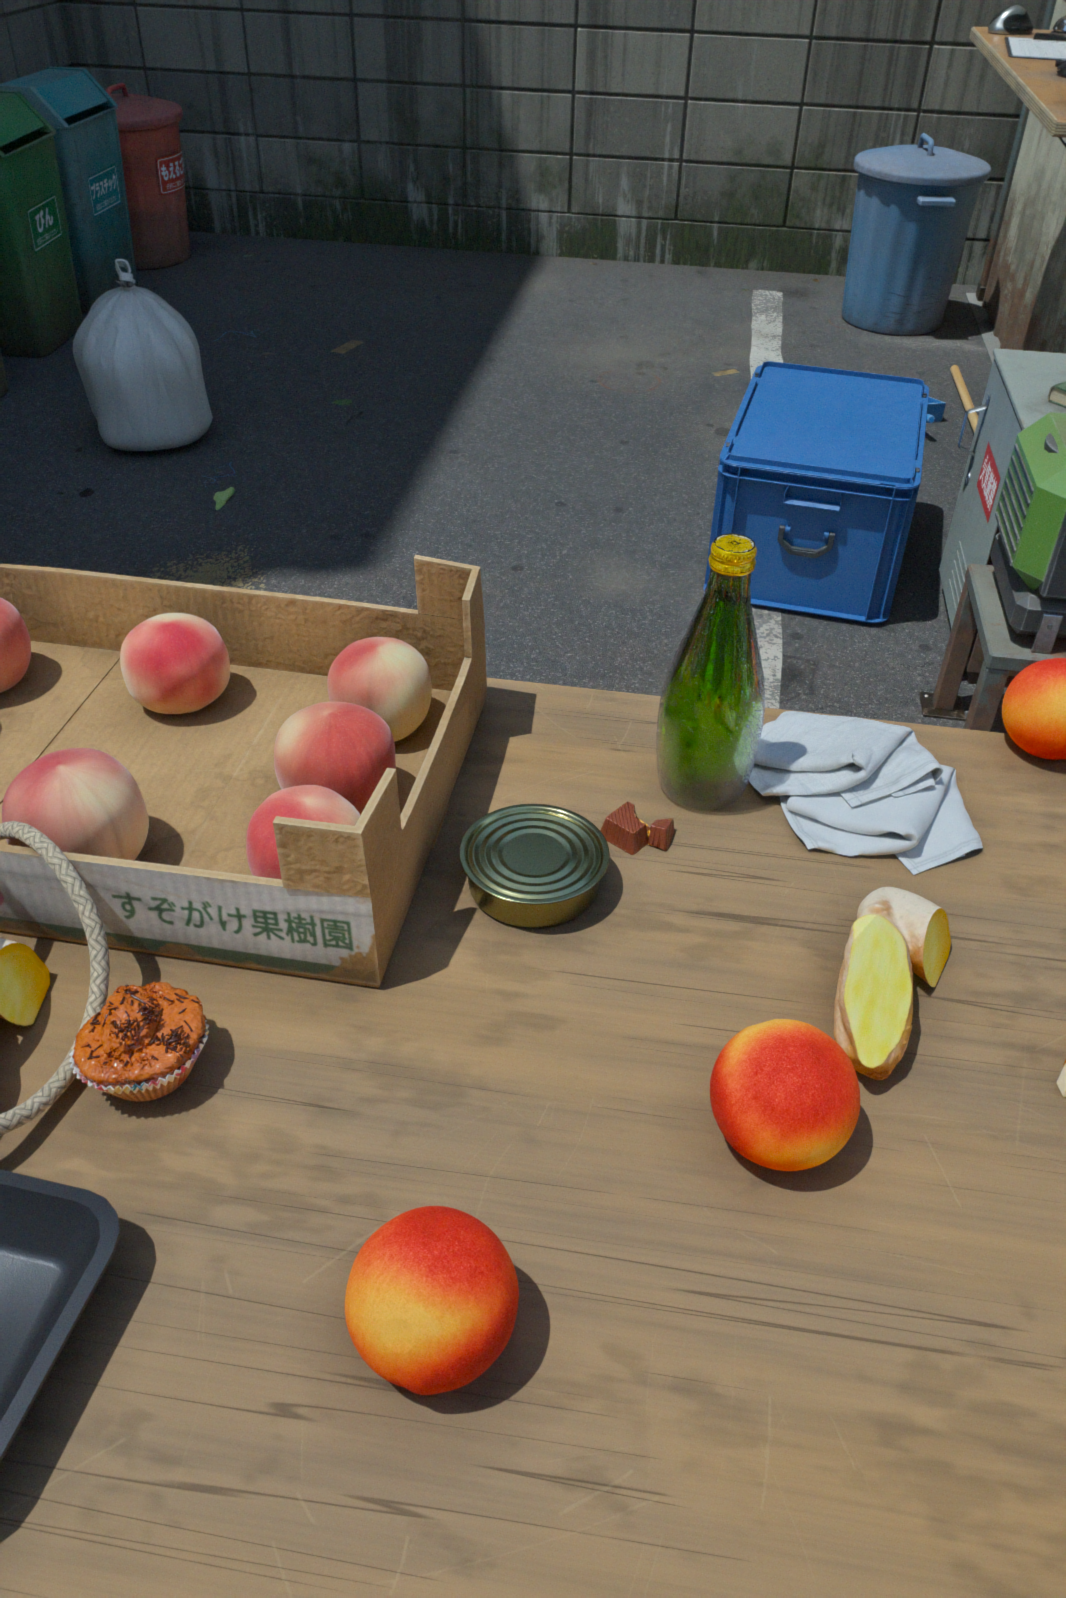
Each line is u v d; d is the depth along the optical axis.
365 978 0.696
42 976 0.692
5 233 3.468
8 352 3.701
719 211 4.484
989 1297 0.564
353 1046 0.669
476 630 0.855
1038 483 1.827
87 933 0.658
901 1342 0.546
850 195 4.383
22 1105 0.610
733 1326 0.550
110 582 0.920
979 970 0.724
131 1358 0.533
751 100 4.254
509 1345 0.541
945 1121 0.640
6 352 3.702
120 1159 0.611
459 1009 0.692
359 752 0.764
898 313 3.992
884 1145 0.627
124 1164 0.608
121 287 3.029
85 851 0.715
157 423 3.094
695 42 4.167
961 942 0.742
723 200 4.459
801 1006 0.699
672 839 0.811
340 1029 0.678
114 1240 0.544
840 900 0.769
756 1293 0.563
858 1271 0.572
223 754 0.858
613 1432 0.513
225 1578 0.468
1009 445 2.178
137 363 3.012
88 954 0.718
